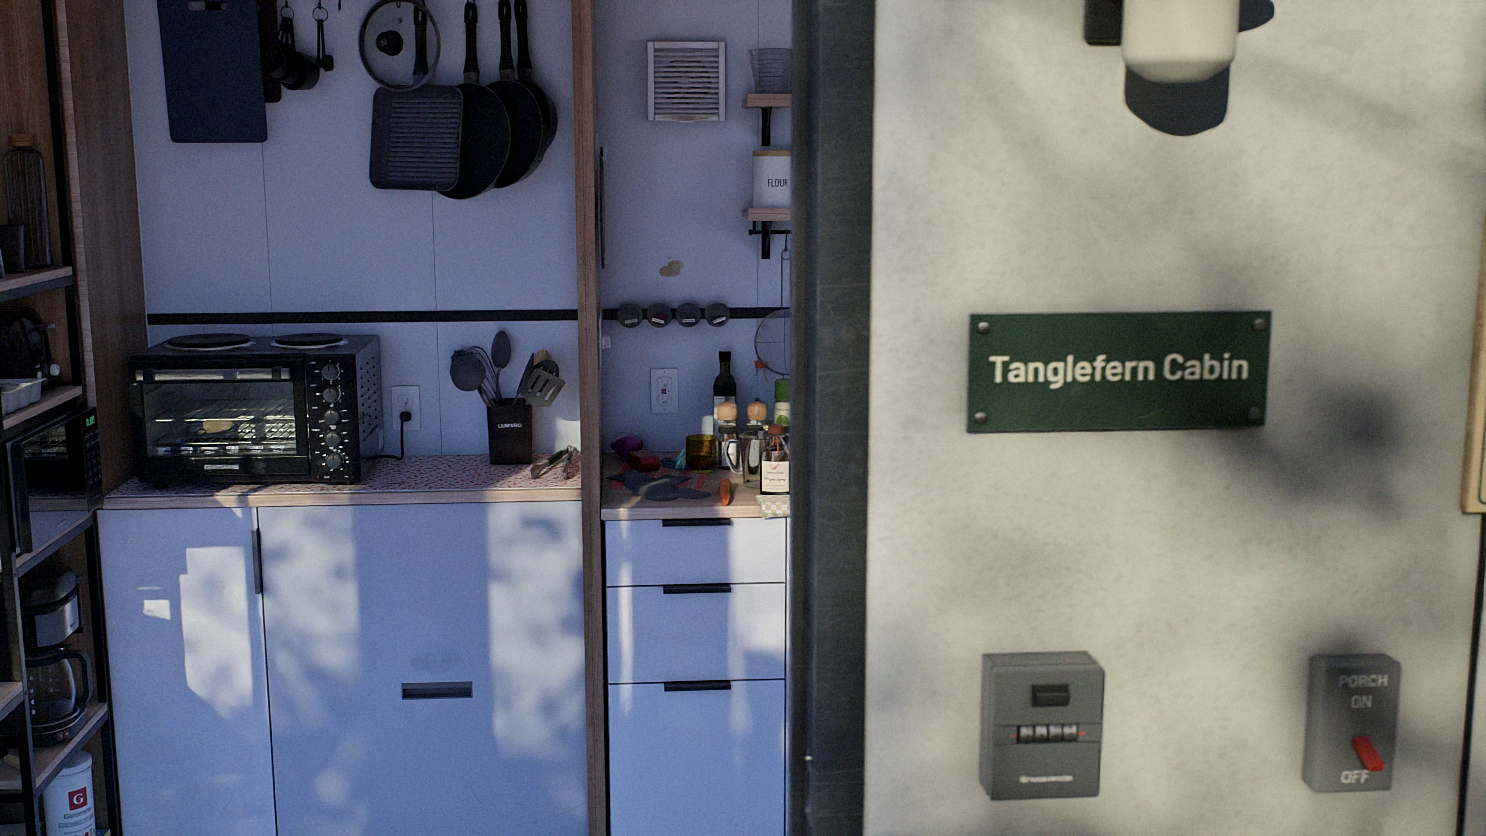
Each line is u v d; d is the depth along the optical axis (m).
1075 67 1.202
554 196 3.661
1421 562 1.301
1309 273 1.247
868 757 1.294
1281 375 1.261
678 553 3.246
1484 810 1.349
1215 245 1.237
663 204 3.685
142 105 3.550
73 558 3.343
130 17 3.512
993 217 1.219
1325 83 1.220
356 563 3.389
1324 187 1.235
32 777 2.951
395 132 3.570
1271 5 1.205
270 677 3.421
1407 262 1.252
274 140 3.587
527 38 3.515
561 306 3.710
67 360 3.265
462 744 3.484
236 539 3.358
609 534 3.227
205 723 3.428
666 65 3.587
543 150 3.474
